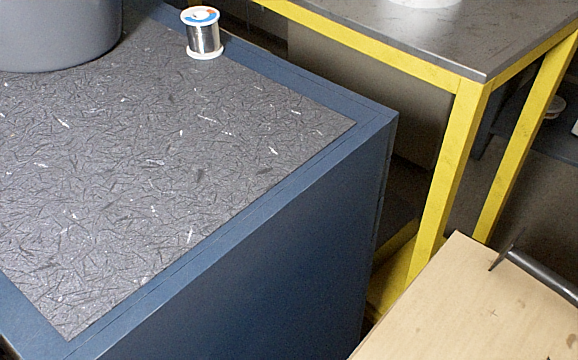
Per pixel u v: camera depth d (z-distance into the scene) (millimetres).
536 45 760
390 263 1311
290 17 907
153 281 433
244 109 618
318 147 564
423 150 1766
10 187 515
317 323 749
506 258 597
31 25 605
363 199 660
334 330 833
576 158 1714
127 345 406
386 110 625
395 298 1234
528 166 1924
